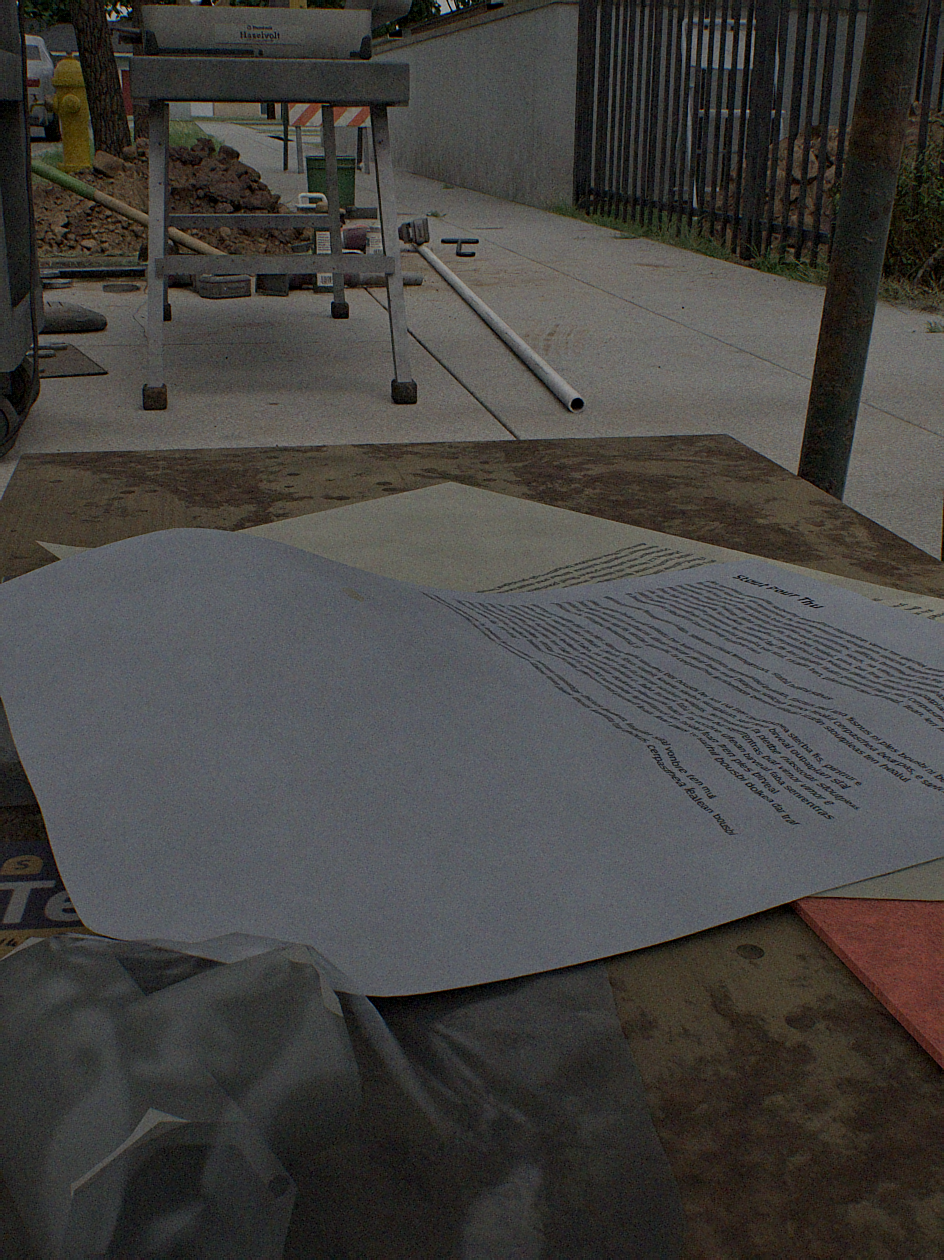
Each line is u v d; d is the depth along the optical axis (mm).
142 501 625
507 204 7353
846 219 688
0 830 339
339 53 2172
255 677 347
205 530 437
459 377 2538
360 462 699
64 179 4316
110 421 2143
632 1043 264
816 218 4246
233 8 2122
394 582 466
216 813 305
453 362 2685
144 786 307
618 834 328
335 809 315
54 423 2125
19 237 2119
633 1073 255
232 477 667
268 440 2032
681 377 2559
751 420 2205
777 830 334
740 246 4845
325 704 344
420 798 324
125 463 691
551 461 705
